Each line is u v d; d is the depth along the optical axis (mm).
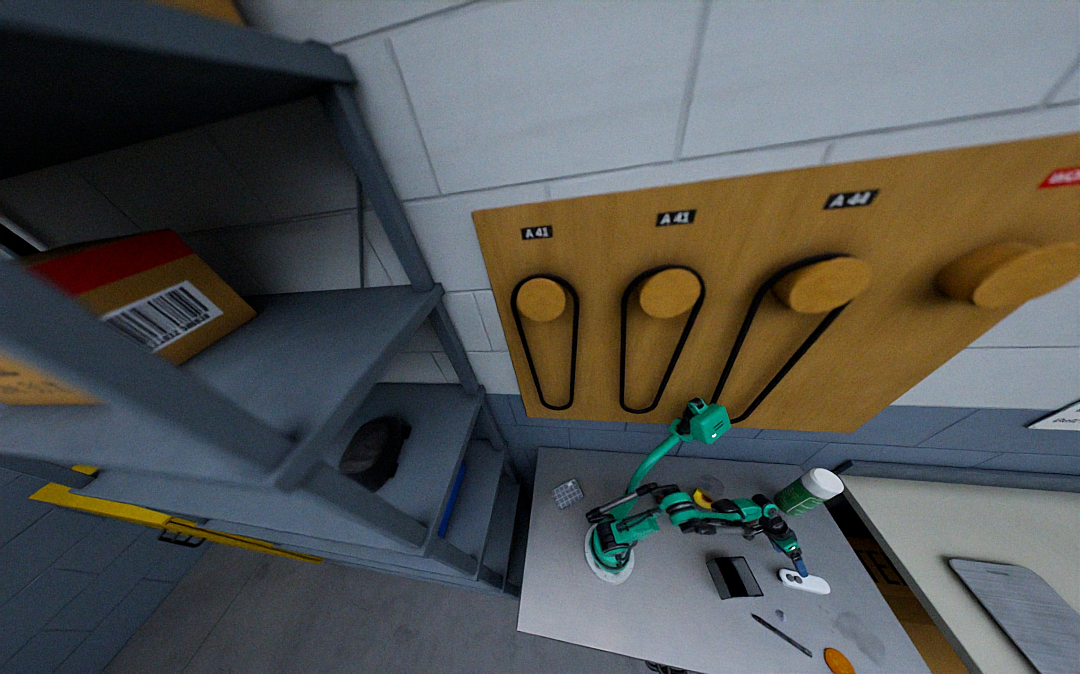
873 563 941
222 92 304
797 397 657
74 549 1292
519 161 417
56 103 250
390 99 388
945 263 412
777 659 593
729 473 895
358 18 337
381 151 436
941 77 301
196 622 1458
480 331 686
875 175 355
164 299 454
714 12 294
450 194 466
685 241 447
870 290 457
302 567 1585
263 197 522
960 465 767
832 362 570
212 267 672
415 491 601
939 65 296
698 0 290
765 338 554
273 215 546
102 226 634
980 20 273
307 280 654
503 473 1355
